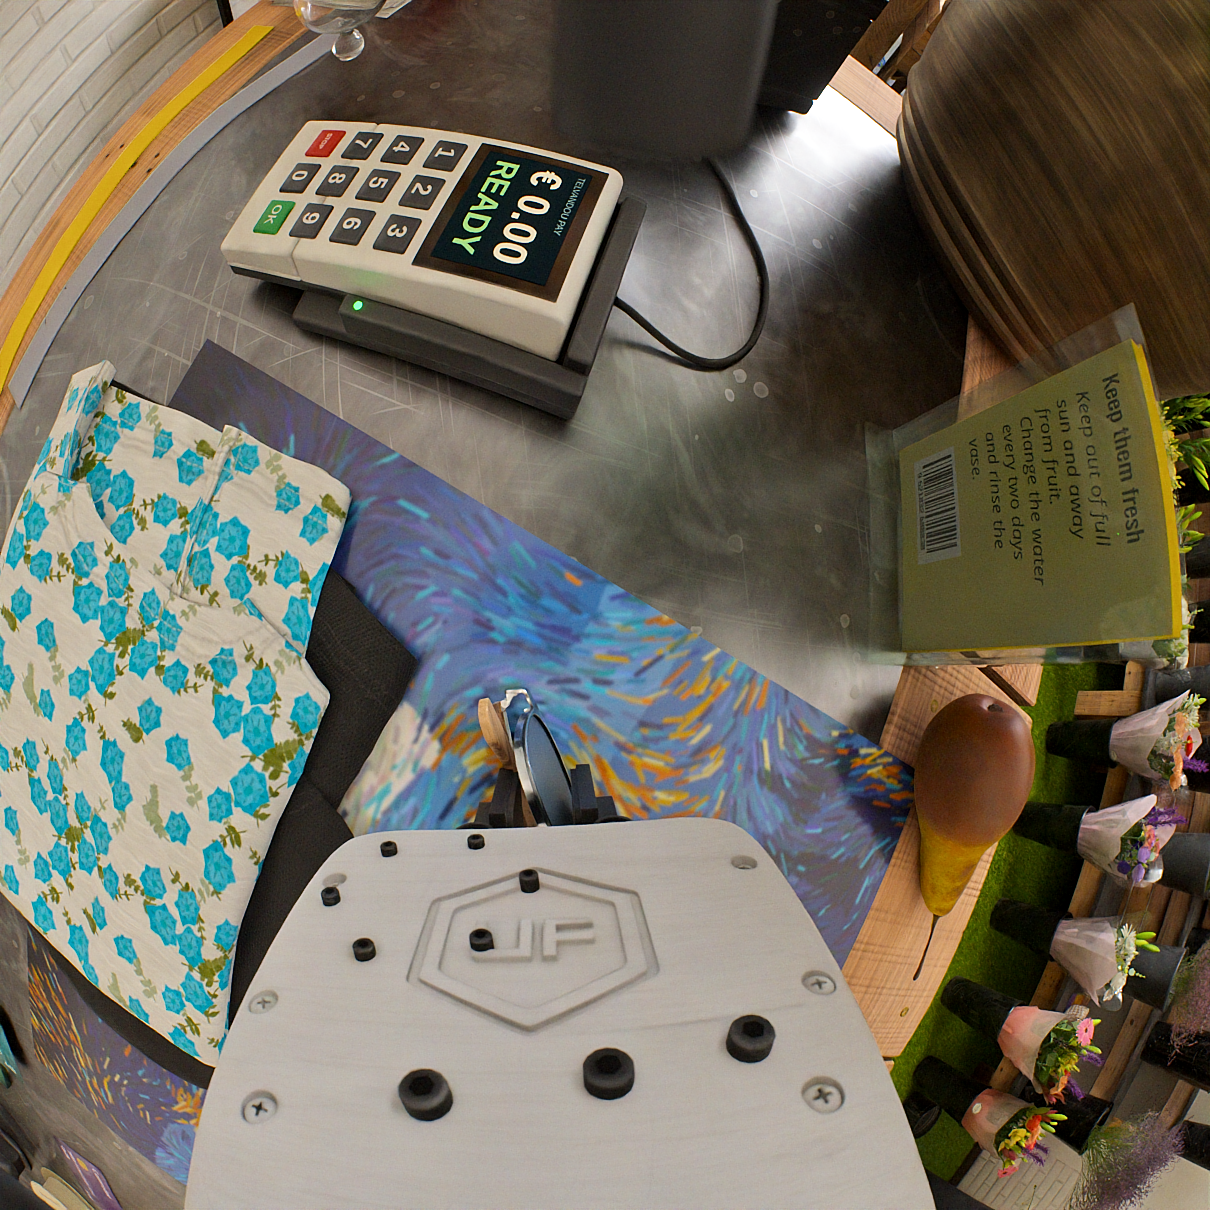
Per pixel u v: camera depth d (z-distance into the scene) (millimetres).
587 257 179
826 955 68
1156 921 950
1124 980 753
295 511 180
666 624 220
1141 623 116
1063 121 130
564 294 174
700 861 97
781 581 237
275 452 183
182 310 181
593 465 221
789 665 234
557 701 207
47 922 106
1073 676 1568
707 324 241
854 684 242
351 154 169
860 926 230
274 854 158
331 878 89
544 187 178
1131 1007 847
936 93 203
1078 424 145
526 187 177
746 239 254
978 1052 1327
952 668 260
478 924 77
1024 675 278
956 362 287
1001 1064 1076
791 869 224
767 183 264
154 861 134
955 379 285
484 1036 53
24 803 118
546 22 244
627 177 241
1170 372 172
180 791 144
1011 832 1408
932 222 262
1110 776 1274
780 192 266
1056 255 185
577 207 178
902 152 266
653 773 213
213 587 168
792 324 254
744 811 221
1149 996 703
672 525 226
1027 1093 921
